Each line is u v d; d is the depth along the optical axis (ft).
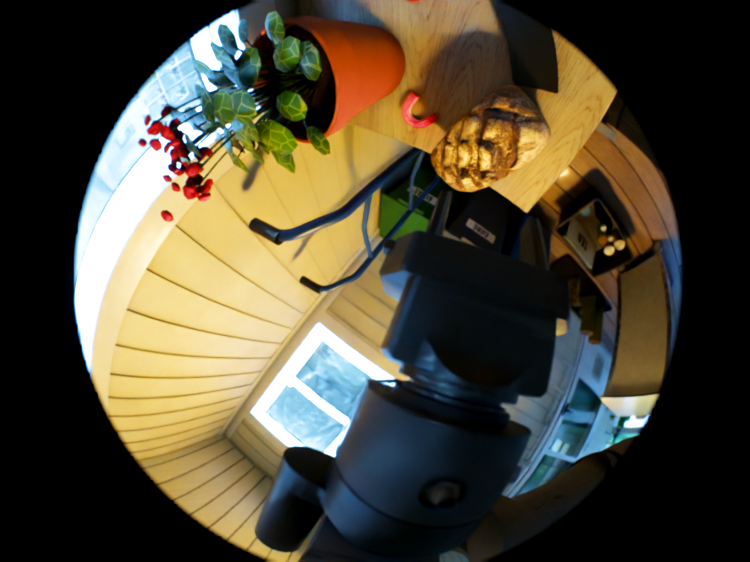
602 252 2.220
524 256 0.378
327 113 0.646
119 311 0.494
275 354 3.324
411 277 0.305
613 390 1.125
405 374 0.259
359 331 3.756
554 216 2.814
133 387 0.600
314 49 0.216
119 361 0.476
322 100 0.586
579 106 0.270
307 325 3.727
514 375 0.203
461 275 0.276
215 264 1.283
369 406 0.221
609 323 2.958
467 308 0.261
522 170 0.721
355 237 3.598
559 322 0.233
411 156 1.467
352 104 0.527
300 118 0.389
